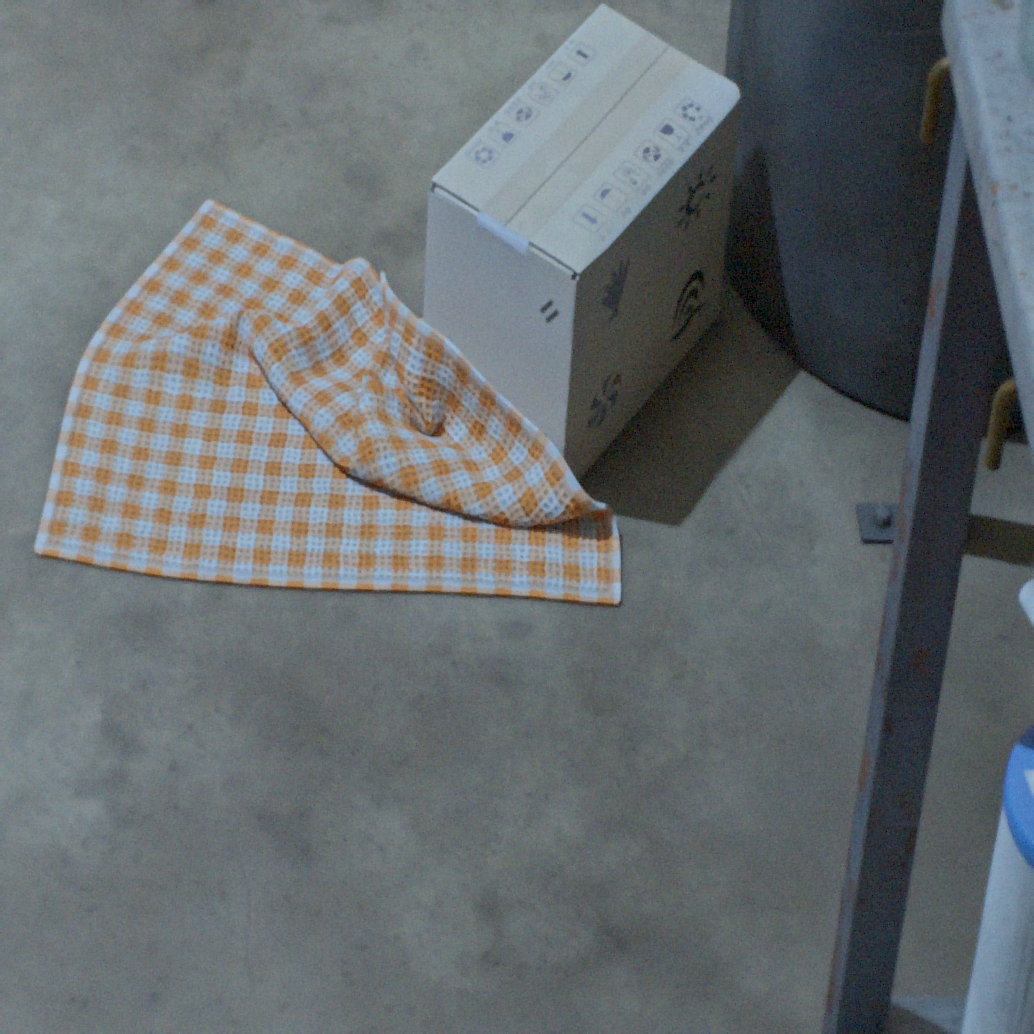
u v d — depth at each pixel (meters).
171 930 2.320
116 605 2.521
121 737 2.434
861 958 1.964
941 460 1.757
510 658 2.515
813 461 2.682
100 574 2.541
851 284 2.674
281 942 2.321
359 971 2.309
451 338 2.628
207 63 2.964
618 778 2.444
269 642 2.507
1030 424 1.455
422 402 2.649
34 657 2.479
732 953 2.344
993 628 2.573
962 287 1.695
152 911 2.330
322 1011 2.284
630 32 2.709
